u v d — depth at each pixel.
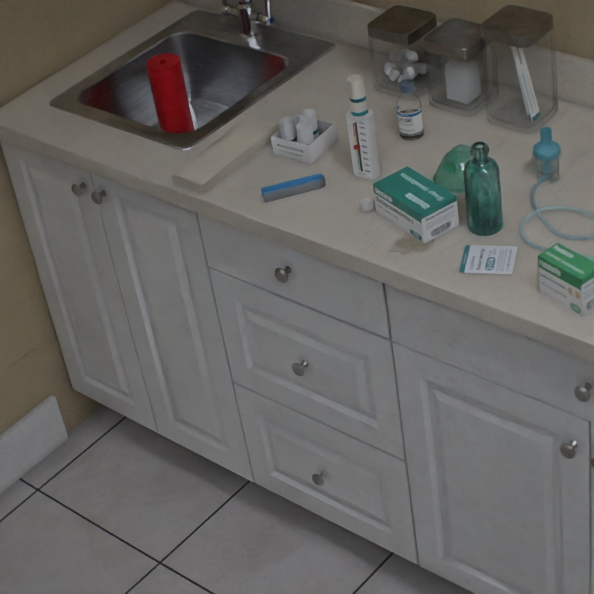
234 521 3.301
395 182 2.546
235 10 3.213
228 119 2.935
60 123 3.037
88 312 3.314
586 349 2.230
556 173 2.611
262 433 3.086
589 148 2.663
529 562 2.688
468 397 2.542
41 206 3.200
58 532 3.350
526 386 2.419
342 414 2.838
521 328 2.306
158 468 3.482
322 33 3.173
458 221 2.515
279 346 2.858
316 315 2.715
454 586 3.047
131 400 3.419
